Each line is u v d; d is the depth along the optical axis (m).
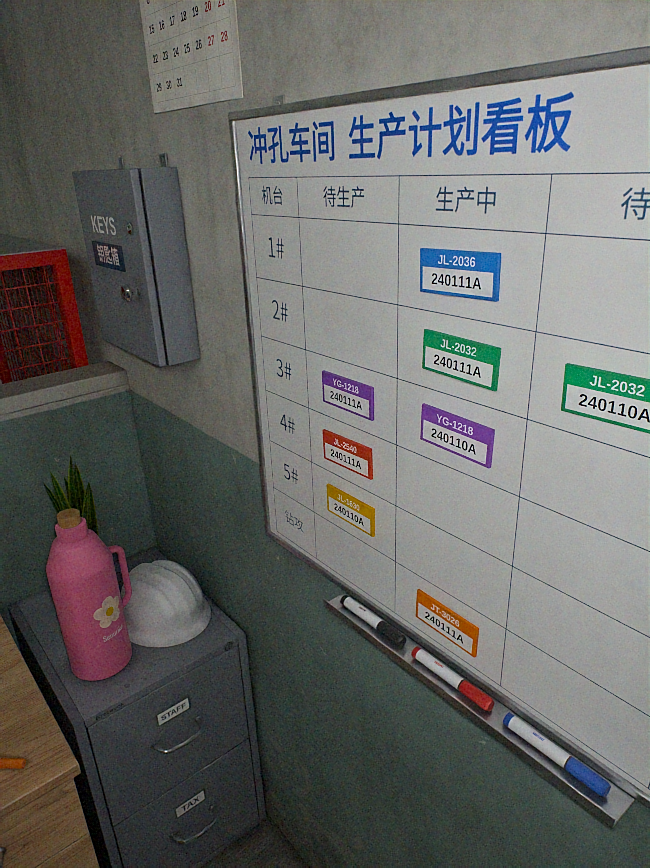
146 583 1.461
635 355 0.568
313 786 1.459
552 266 0.606
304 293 0.925
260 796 1.709
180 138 1.102
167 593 1.450
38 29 1.454
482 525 0.777
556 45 0.559
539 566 0.725
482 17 0.605
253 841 1.696
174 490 1.616
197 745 1.496
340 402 0.923
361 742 1.215
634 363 0.570
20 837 1.087
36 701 1.228
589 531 0.659
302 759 1.464
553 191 0.584
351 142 0.766
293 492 1.116
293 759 1.507
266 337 1.039
